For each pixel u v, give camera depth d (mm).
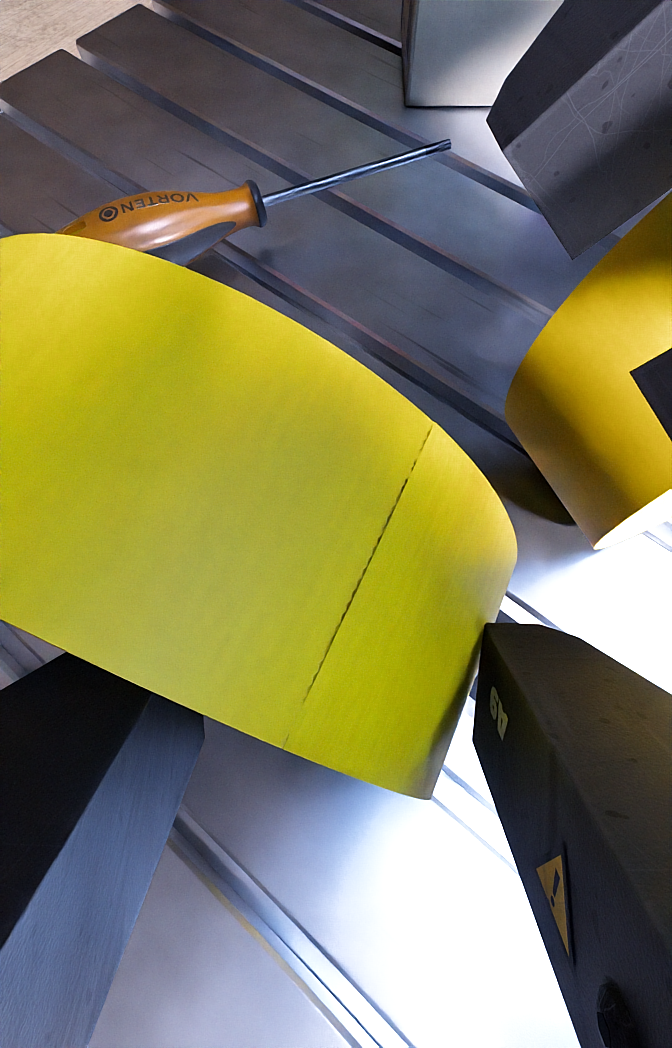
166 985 146
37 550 55
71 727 64
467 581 83
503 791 80
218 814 162
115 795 59
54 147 299
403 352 229
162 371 64
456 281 244
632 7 67
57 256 72
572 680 76
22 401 62
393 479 72
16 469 58
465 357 227
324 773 166
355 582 67
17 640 194
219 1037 142
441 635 78
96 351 64
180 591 58
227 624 59
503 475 206
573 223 86
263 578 61
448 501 78
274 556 62
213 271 247
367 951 149
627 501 122
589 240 89
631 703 70
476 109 292
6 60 407
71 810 52
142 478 60
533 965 147
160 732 74
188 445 62
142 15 327
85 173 273
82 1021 53
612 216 86
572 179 80
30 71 306
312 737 62
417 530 74
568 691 73
